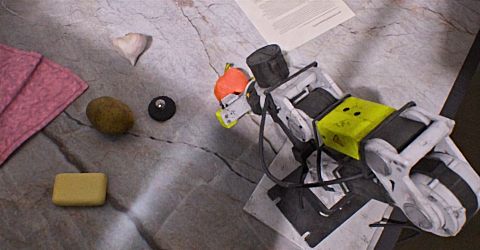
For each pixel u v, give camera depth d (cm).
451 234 45.0
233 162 80.5
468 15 95.9
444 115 85.6
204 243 74.3
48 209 76.5
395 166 43.6
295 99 61.3
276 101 58.5
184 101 85.9
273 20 94.6
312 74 59.8
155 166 80.0
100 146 81.6
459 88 88.2
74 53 90.4
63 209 76.5
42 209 76.4
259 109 68.5
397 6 96.6
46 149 81.2
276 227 74.3
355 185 56.5
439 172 44.6
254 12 95.5
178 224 75.6
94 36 92.3
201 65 89.6
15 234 74.5
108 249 73.7
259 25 94.0
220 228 75.4
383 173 46.2
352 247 73.0
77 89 86.3
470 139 166.8
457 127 168.9
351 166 51.3
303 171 77.7
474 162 162.8
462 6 96.9
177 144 82.0
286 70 62.3
